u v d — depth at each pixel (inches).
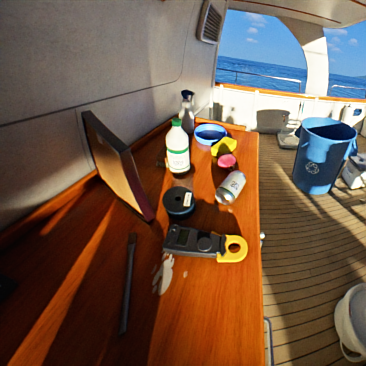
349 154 44.45
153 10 15.84
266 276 11.65
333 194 43.32
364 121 108.08
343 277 10.59
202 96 45.43
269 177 52.20
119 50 10.73
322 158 42.71
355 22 63.21
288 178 53.08
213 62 53.46
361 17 56.46
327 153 42.23
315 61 91.88
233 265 4.38
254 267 4.55
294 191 45.07
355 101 106.73
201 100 44.71
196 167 15.60
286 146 79.97
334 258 16.03
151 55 17.71
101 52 7.96
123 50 11.43
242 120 92.83
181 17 24.83
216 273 3.42
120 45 10.78
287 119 98.02
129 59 12.77
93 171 5.12
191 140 21.78
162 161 12.78
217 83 88.11
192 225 6.93
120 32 10.39
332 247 19.58
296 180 48.99
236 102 91.59
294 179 50.66
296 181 48.85
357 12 52.76
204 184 13.04
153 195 8.03
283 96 96.61
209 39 41.08
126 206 5.08
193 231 5.92
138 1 12.13
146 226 4.59
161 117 21.71
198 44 36.95
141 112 15.83
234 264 4.49
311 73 95.25
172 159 12.45
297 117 99.16
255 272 4.14
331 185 44.65
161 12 17.98
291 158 69.82
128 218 4.25
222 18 49.38
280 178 52.50
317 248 19.75
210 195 11.63
